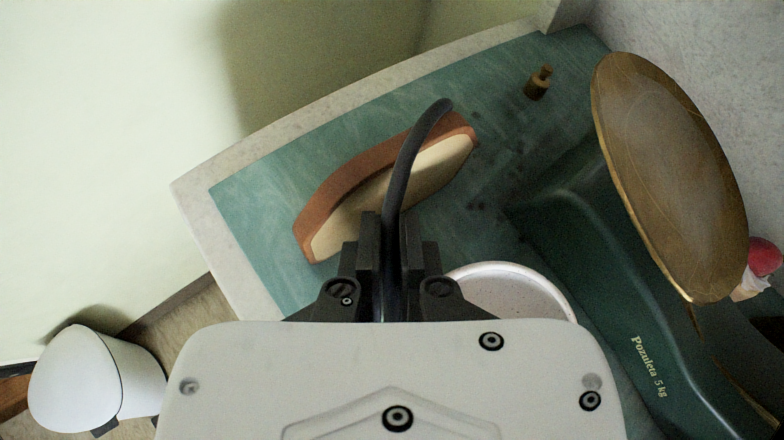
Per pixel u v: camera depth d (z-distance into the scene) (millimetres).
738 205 162
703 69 265
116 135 411
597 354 72
